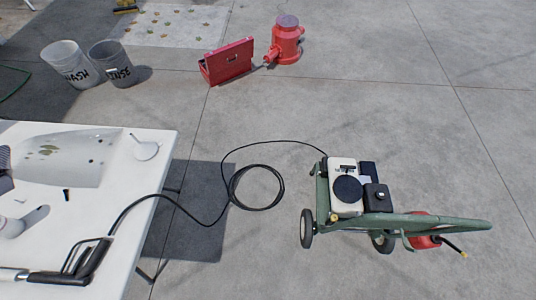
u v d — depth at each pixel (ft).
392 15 9.960
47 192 2.902
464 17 9.972
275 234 4.953
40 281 2.303
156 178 3.031
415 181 5.690
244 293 4.362
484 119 6.827
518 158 6.106
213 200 5.340
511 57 8.486
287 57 7.863
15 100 6.919
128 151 3.249
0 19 9.274
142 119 6.606
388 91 7.402
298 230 5.006
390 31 9.283
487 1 10.792
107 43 6.769
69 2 10.092
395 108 7.005
